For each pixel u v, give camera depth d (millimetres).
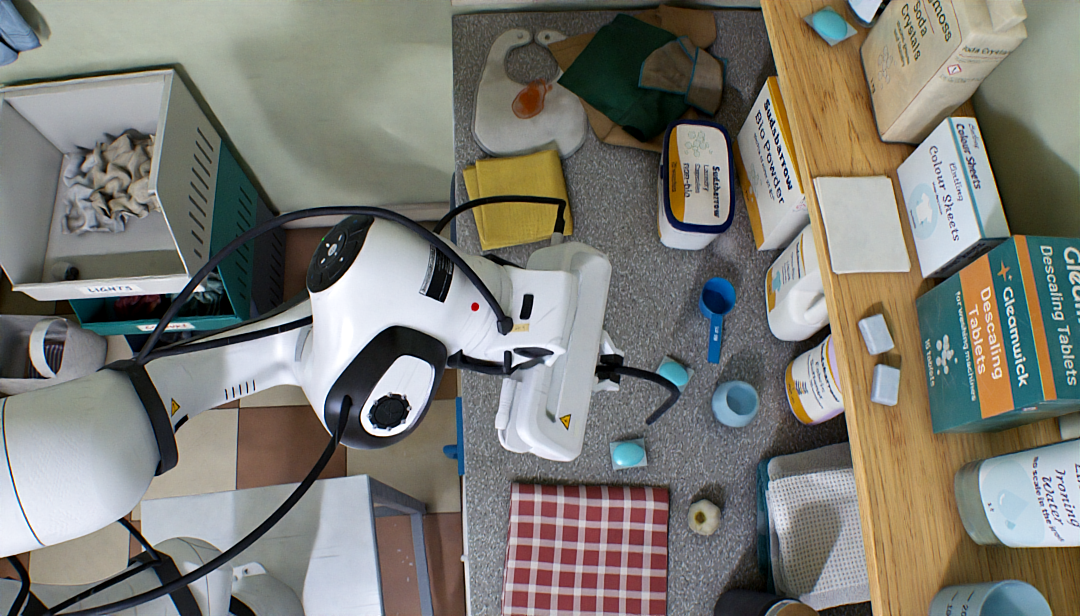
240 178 1734
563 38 1277
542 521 1028
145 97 1425
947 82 630
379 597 1080
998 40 573
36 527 442
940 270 683
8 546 441
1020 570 618
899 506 636
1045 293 525
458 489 1926
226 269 1619
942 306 645
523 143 1210
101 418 469
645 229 1173
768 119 1048
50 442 443
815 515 937
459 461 1200
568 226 1153
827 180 728
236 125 1622
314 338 553
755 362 1109
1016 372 534
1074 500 482
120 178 1473
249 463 1936
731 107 1246
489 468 1058
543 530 1026
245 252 1754
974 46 582
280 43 1364
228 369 599
